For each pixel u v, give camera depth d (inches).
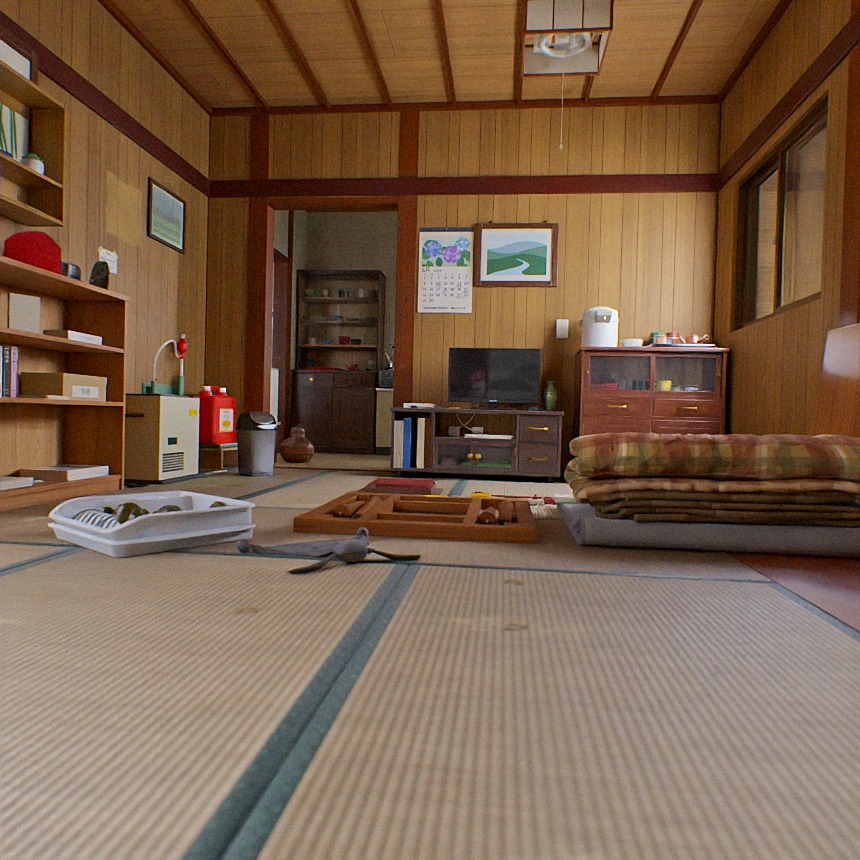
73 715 31.31
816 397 107.62
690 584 59.98
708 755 29.12
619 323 164.37
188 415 139.91
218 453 159.24
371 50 142.69
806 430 110.83
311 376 246.01
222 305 175.80
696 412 147.46
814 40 111.97
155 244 150.11
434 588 56.21
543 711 33.07
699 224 161.90
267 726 30.72
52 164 108.76
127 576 57.51
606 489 78.88
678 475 81.73
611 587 58.14
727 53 142.18
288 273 240.92
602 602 53.25
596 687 36.23
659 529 75.11
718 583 60.63
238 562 63.96
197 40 142.58
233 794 25.17
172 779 26.11
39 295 112.13
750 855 22.43
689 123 161.83
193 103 166.11
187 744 28.87
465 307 168.19
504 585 57.85
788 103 119.70
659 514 75.48
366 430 243.97
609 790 26.15
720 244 158.49
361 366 260.13
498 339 167.77
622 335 164.33
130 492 115.24
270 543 73.65
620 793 25.96
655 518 75.39
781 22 126.03
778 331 123.35
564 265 165.67
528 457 152.03
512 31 136.20
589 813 24.58
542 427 151.57
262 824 23.38
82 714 31.43
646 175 162.30
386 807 24.62
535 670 38.45
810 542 73.07
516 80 155.87
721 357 147.79
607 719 32.37
